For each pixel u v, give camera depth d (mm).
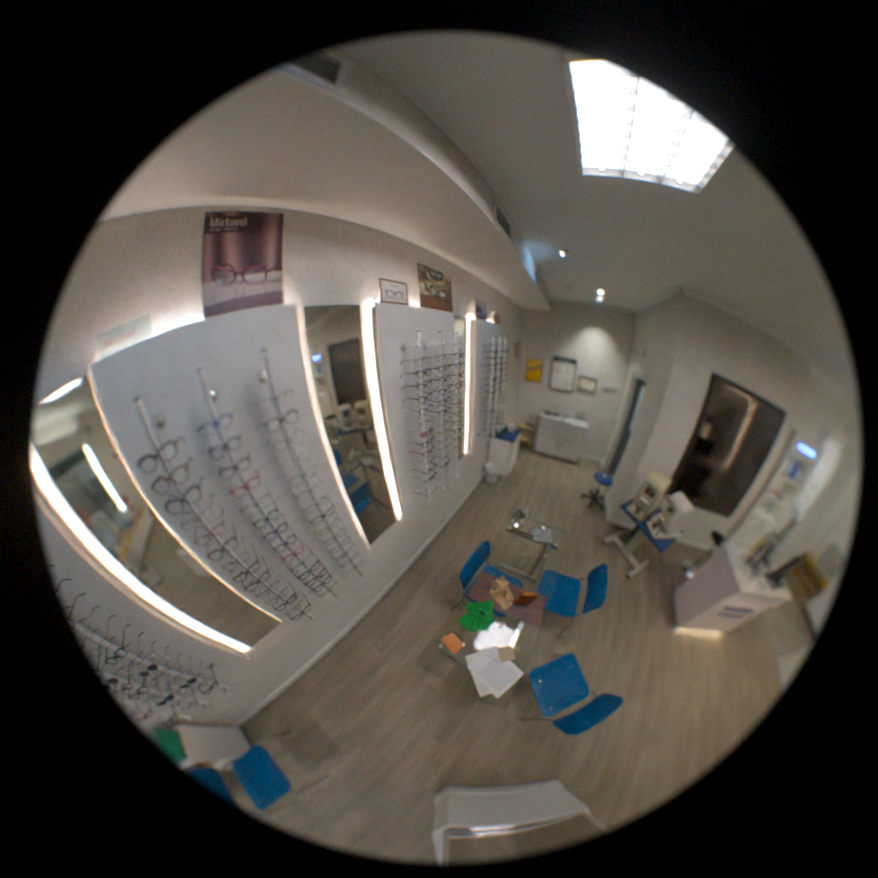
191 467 350
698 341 907
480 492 3183
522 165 331
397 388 1189
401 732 559
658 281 941
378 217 591
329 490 942
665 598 1129
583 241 894
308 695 666
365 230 660
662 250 514
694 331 897
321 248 550
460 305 1614
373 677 978
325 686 796
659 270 765
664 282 893
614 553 1910
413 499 1663
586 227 701
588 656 974
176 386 260
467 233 826
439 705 801
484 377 2283
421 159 247
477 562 1461
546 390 3882
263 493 630
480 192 506
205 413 376
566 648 1113
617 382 2955
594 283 1703
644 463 1816
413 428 1429
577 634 1204
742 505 849
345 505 1056
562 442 3722
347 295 781
